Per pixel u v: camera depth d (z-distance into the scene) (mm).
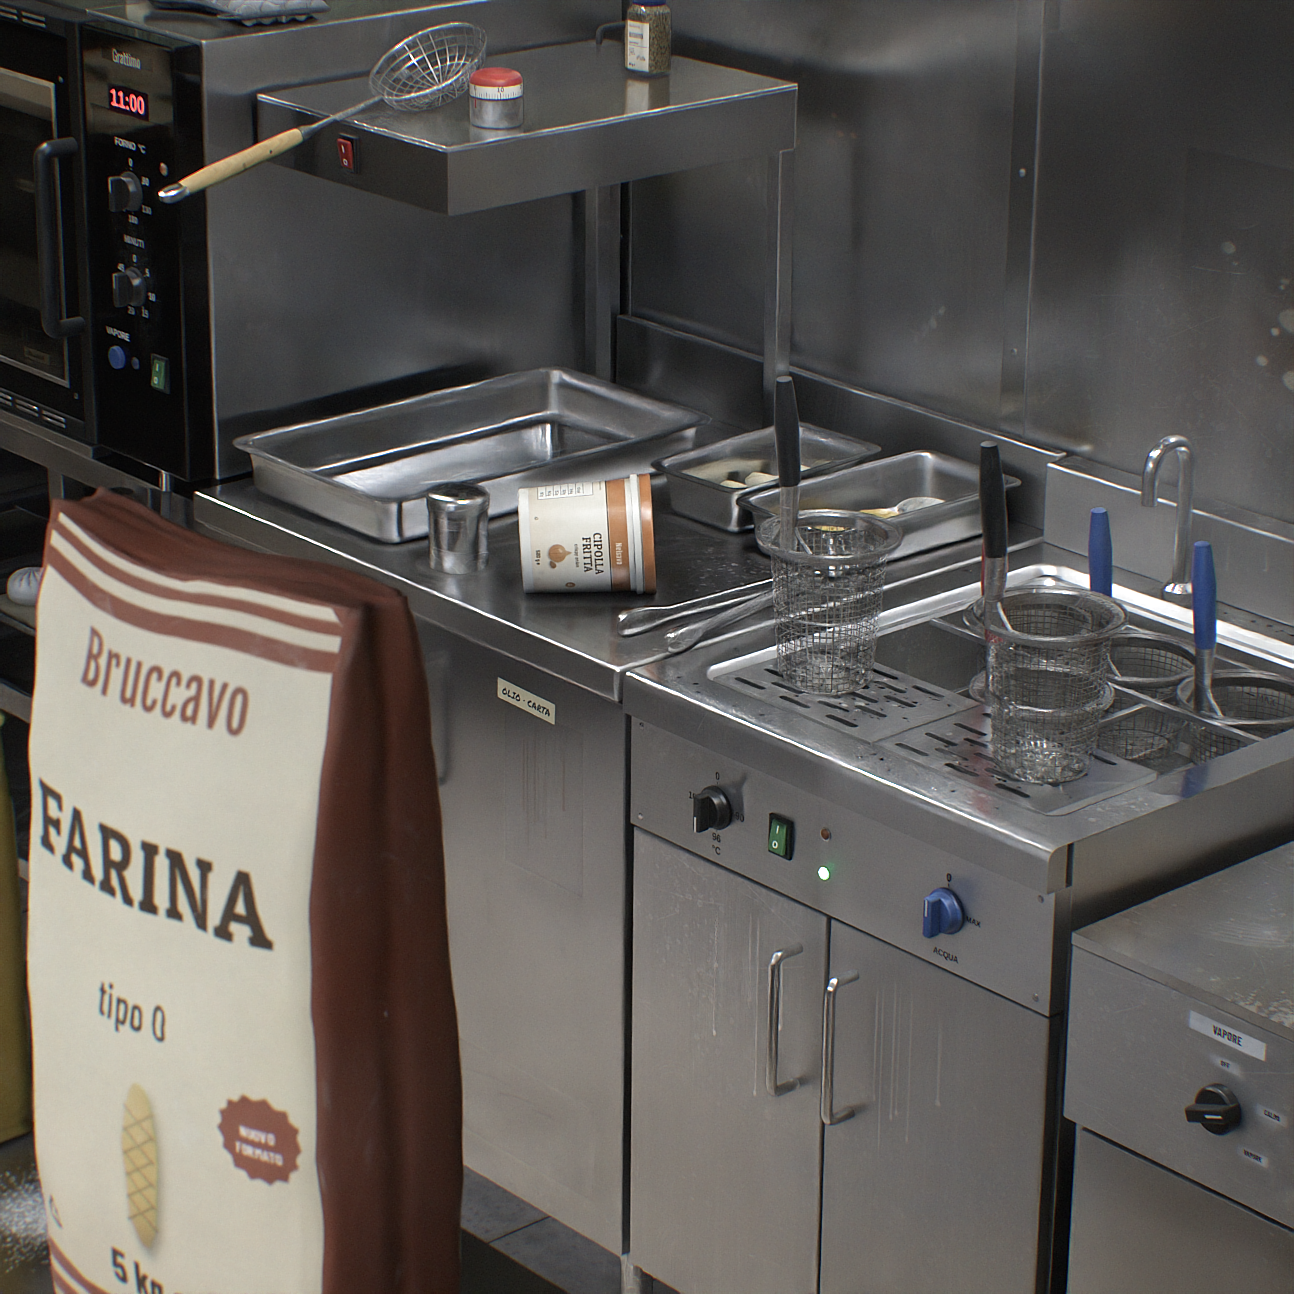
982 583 3785
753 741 3755
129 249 4452
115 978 1471
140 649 1443
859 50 4432
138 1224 1504
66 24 4436
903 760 3668
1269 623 4052
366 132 4208
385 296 4595
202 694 1417
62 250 4566
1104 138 4164
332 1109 1430
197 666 1420
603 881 4028
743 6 4570
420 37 4519
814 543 3894
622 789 3964
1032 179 4259
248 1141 1443
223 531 4427
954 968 3618
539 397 4742
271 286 4470
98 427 4605
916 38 4354
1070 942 3521
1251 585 4070
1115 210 4176
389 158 4186
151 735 1436
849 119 4473
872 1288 3834
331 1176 1439
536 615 4056
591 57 4579
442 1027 1463
